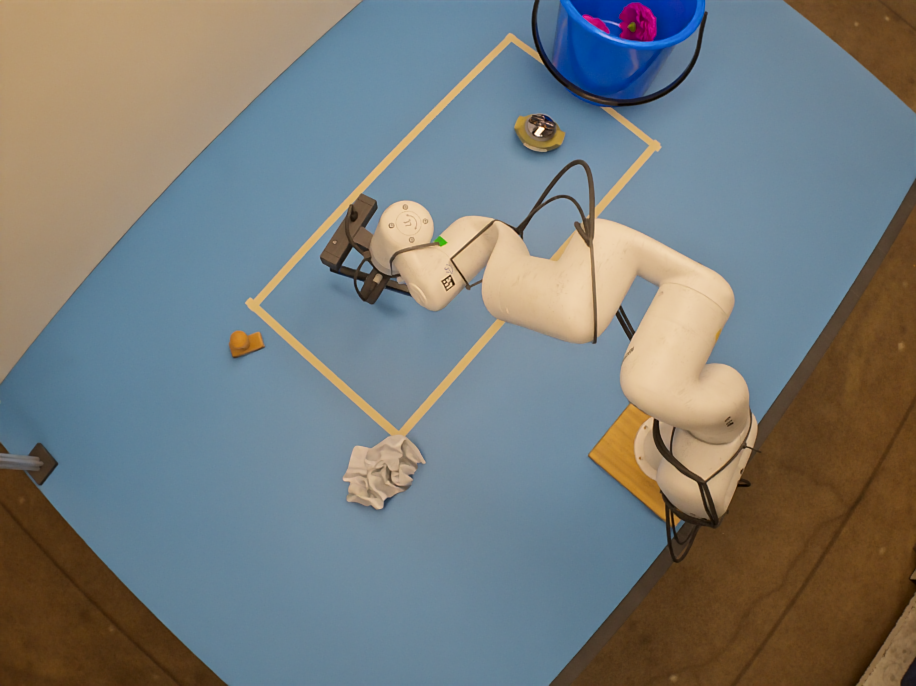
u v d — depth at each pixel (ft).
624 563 4.087
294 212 4.432
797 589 6.276
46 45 2.749
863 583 6.287
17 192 3.248
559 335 2.585
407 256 3.163
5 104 2.776
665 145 4.567
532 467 4.180
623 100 4.398
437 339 4.304
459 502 4.136
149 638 6.081
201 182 4.460
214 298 4.323
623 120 4.591
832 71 4.729
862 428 6.567
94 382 4.213
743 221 4.484
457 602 4.031
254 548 4.060
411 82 4.611
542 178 4.503
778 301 4.392
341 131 4.537
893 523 6.398
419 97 4.591
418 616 4.012
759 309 4.380
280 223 4.417
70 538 6.225
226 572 4.030
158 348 4.260
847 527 6.388
